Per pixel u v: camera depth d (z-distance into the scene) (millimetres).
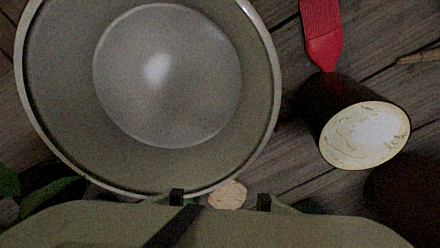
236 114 279
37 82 186
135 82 259
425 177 284
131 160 262
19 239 85
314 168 342
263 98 219
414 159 318
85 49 226
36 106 190
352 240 103
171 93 268
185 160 280
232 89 272
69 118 221
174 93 268
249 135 238
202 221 112
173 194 161
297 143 319
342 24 253
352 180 358
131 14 228
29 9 154
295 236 103
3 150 289
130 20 231
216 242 96
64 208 115
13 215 337
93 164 227
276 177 343
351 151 202
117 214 113
